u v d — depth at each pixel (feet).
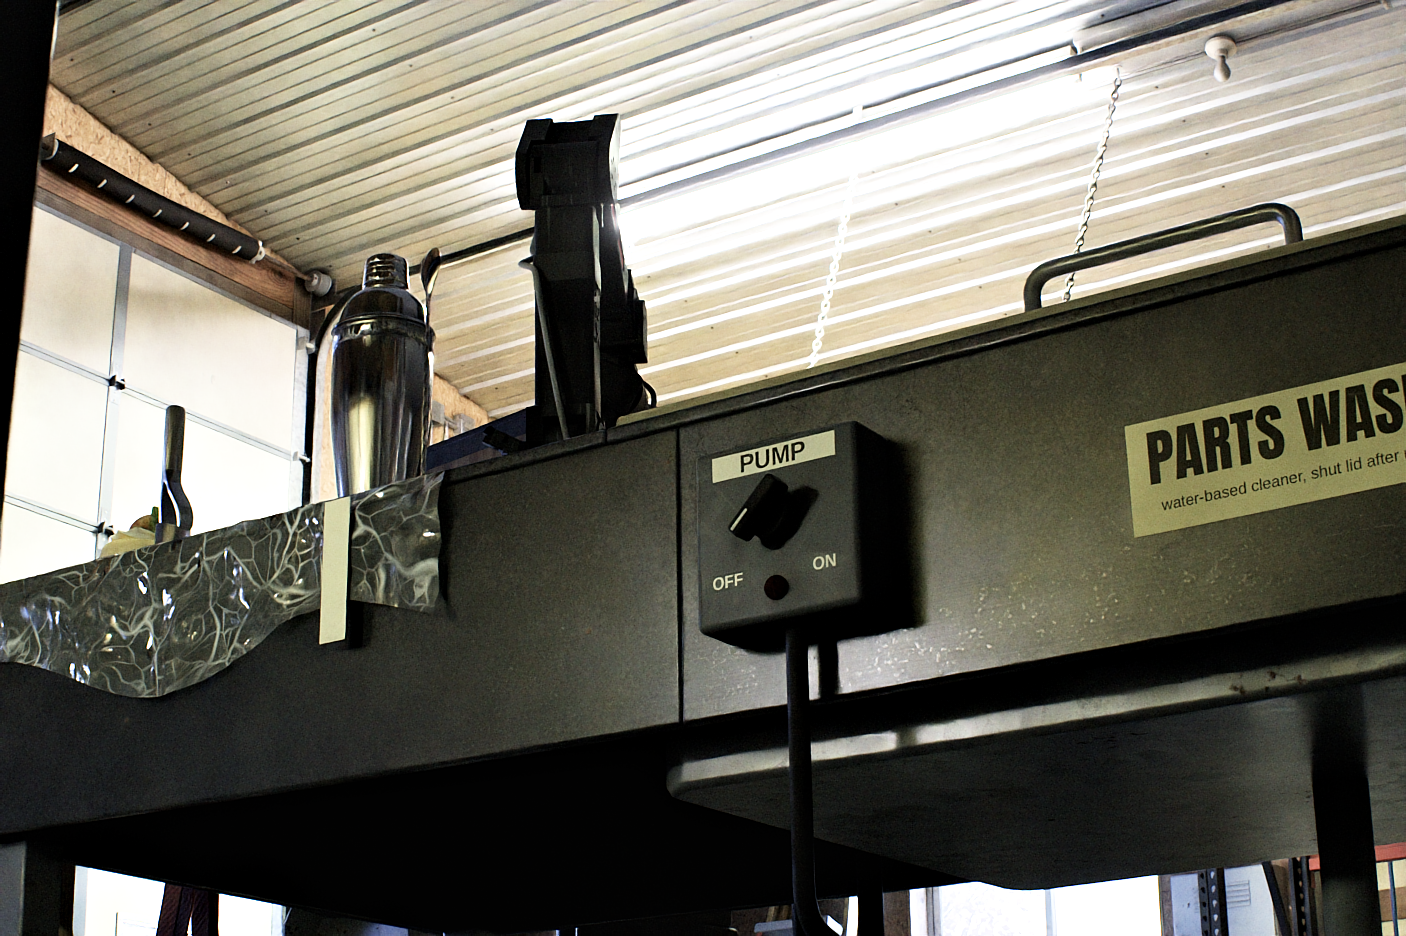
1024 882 6.161
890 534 4.556
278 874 7.005
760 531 4.521
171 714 5.597
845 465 4.500
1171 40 25.238
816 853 7.039
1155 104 27.215
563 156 6.426
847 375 4.731
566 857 7.581
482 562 5.153
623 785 7.535
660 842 7.384
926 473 4.550
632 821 7.471
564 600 4.984
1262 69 26.424
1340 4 25.254
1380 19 25.404
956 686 4.555
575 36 27.066
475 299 32.479
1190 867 6.009
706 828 7.298
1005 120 27.775
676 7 26.350
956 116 27.209
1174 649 4.307
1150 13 25.540
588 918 7.456
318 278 31.985
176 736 5.564
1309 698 4.196
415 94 28.334
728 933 10.885
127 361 28.603
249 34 27.503
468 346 33.656
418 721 5.123
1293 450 4.108
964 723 4.520
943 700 4.562
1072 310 4.468
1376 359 4.067
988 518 4.438
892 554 4.540
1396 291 4.082
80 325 28.014
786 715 4.765
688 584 4.805
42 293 27.560
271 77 28.244
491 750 4.978
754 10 26.337
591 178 6.394
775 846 7.131
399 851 7.524
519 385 34.551
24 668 5.983
